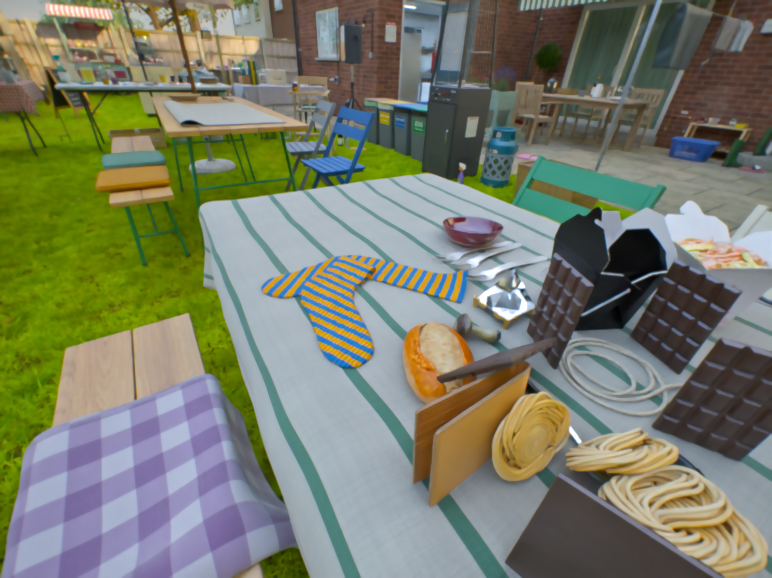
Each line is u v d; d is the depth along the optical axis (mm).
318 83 4177
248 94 4702
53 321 1558
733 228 2872
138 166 2061
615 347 435
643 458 238
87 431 614
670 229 495
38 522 493
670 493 225
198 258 2086
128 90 3992
